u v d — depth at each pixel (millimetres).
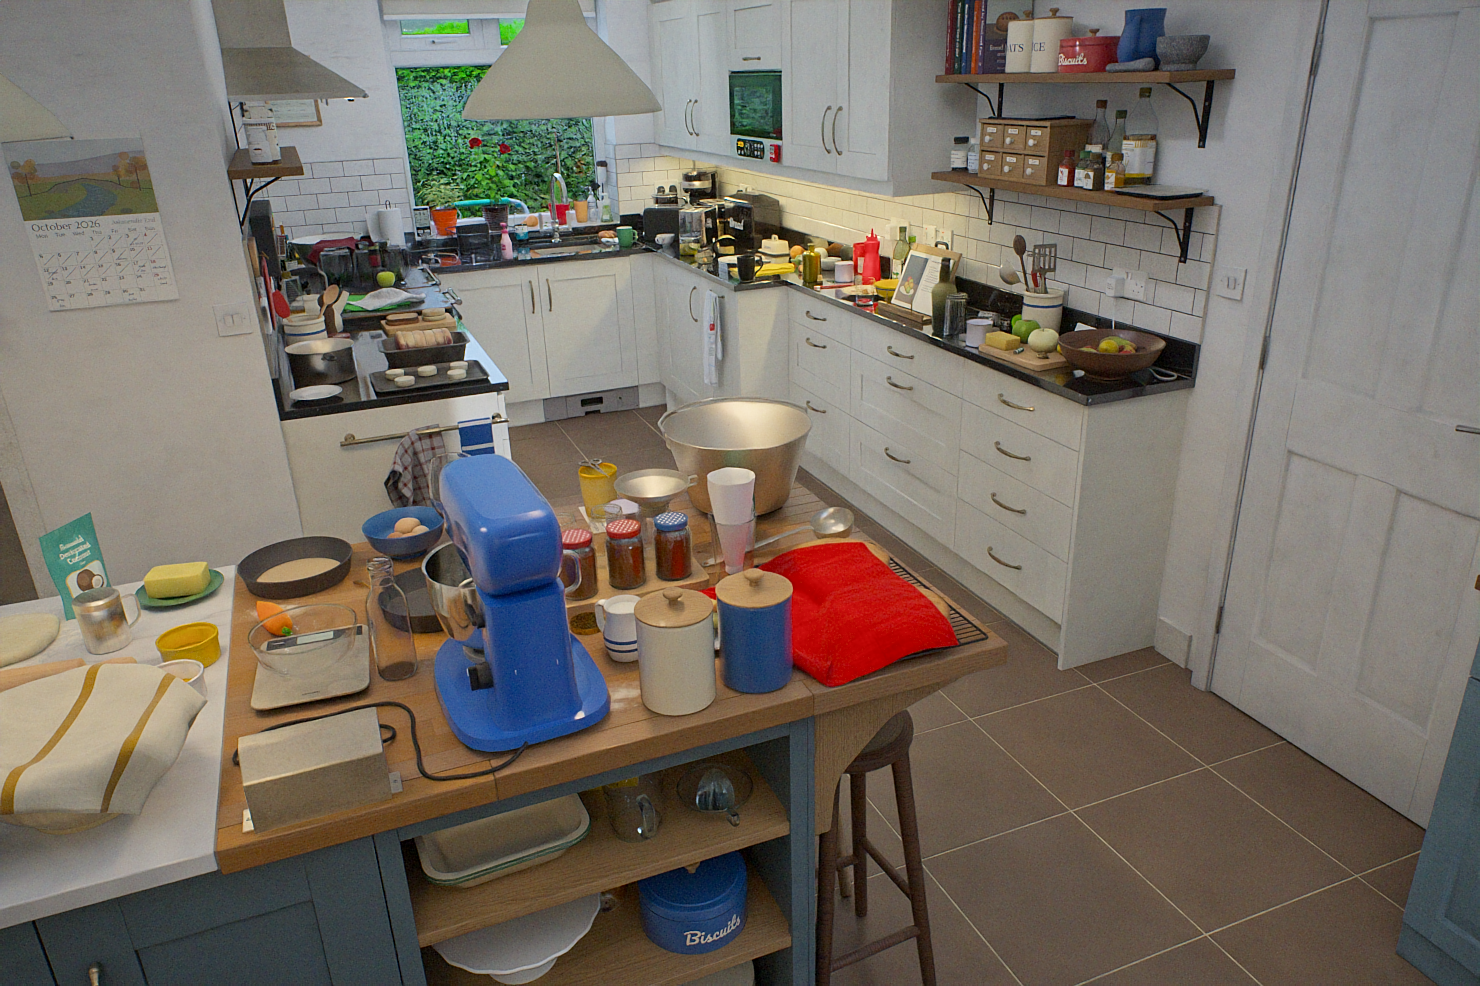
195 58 2646
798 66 4271
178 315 2830
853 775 2169
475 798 1423
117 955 1337
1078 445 3048
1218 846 2568
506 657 1428
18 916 1244
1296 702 2884
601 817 1735
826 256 4940
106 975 1341
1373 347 2501
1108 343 3070
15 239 2638
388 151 5570
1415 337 2395
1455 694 2457
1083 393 2965
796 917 1779
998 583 3647
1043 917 2375
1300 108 2549
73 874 1280
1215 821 2651
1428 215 2322
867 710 1697
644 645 1513
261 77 3839
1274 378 2765
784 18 4296
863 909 2378
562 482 4973
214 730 1550
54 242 2665
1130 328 3252
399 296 4227
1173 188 2925
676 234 5767
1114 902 2410
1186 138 2953
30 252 2659
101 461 2884
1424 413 2411
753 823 1709
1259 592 2936
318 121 5385
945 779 2835
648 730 1511
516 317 5532
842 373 4362
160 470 2948
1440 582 2446
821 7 4014
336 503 3214
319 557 2087
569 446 5446
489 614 1407
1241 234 2836
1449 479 2380
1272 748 2918
